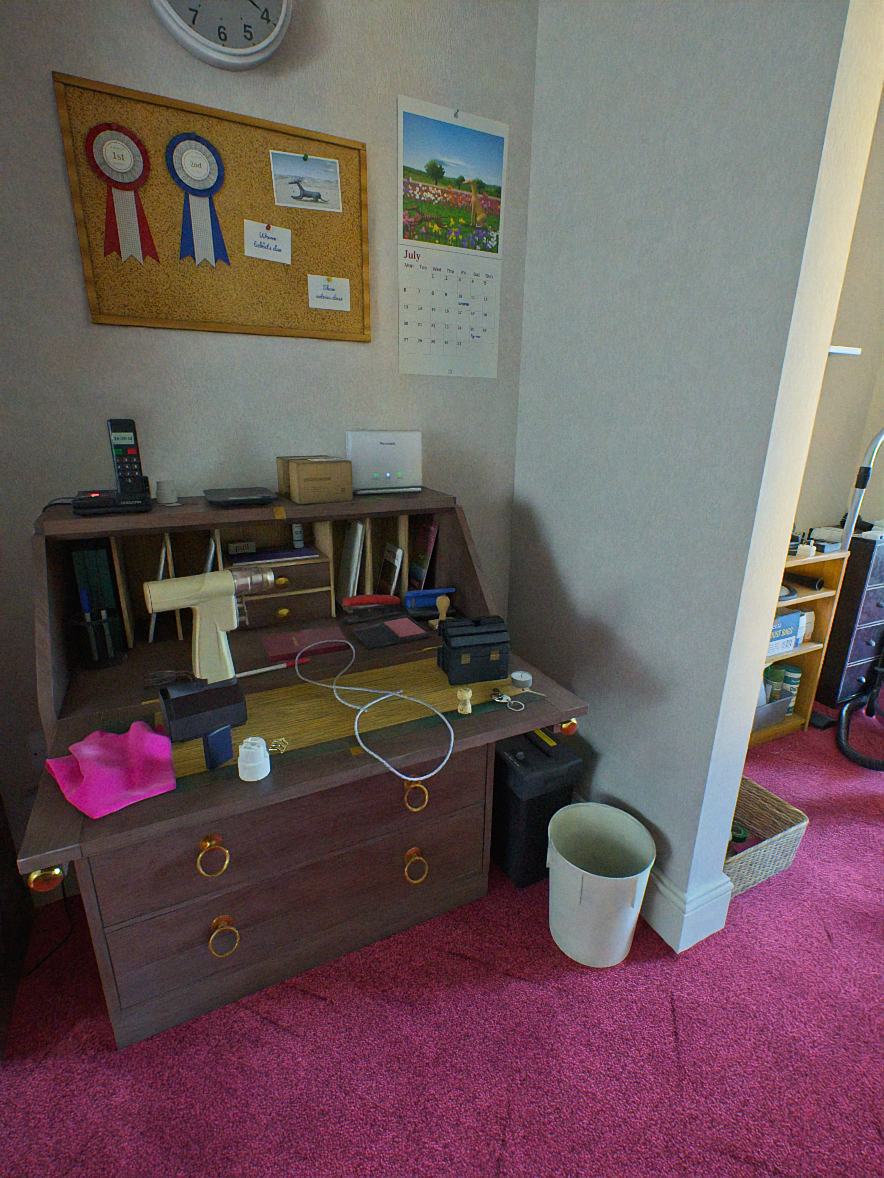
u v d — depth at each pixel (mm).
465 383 1553
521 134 1434
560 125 1350
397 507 1259
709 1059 1100
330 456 1343
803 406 999
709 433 1087
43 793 718
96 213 1096
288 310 1295
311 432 1403
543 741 1499
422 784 1259
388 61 1257
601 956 1264
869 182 2048
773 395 966
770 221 935
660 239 1134
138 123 1087
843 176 888
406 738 851
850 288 2161
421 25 1266
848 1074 1079
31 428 1151
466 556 1299
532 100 1423
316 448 1420
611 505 1351
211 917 1110
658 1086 1055
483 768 1330
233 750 811
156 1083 1048
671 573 1212
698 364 1090
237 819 1076
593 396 1361
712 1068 1085
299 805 1130
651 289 1169
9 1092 1030
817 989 1237
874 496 2450
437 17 1276
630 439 1271
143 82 1082
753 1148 968
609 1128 992
